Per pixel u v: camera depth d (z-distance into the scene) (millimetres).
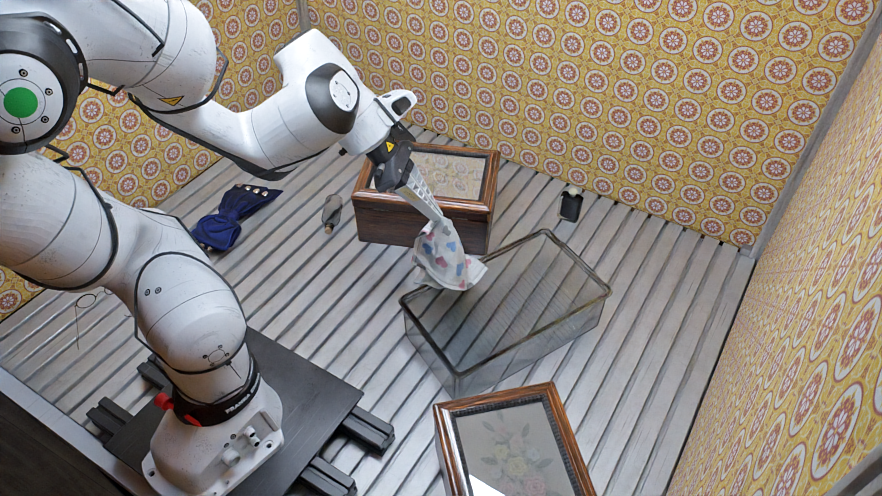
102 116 1241
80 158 1236
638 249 1356
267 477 973
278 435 1009
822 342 413
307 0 1570
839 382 333
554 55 1300
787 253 848
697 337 1204
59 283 643
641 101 1262
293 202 1452
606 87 1284
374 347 1188
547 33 1276
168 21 610
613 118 1321
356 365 1176
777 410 455
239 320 740
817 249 609
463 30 1380
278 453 999
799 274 652
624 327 1220
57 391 1124
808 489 303
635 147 1338
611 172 1413
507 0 1277
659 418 1092
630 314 1240
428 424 1083
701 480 678
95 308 1248
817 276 542
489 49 1376
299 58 846
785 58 1069
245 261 1331
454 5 1351
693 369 1157
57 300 1261
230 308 733
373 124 925
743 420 584
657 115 1263
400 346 1189
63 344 1191
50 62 497
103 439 1064
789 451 370
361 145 934
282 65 858
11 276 1210
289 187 1486
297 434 1020
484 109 1491
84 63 544
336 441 1062
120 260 664
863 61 993
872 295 346
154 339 713
